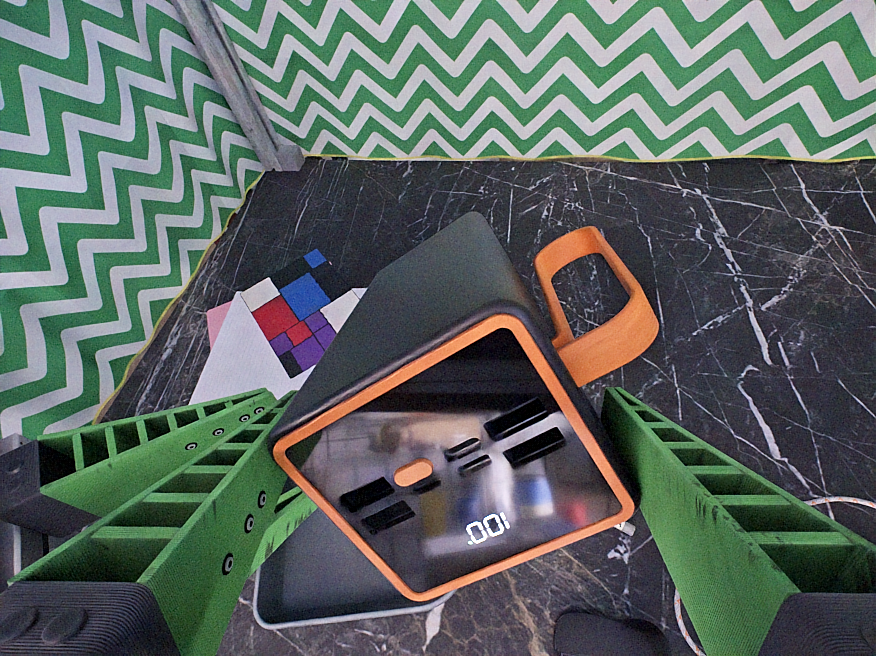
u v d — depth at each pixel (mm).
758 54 561
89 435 133
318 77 730
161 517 76
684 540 77
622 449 104
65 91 520
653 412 101
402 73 688
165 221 674
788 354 497
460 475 92
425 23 617
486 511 96
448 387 84
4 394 490
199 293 709
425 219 721
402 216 734
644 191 676
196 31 662
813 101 593
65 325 552
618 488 90
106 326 600
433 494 95
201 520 70
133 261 629
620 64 610
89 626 52
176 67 661
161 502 75
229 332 650
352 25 639
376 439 90
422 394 85
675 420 476
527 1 566
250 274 715
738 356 505
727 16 531
